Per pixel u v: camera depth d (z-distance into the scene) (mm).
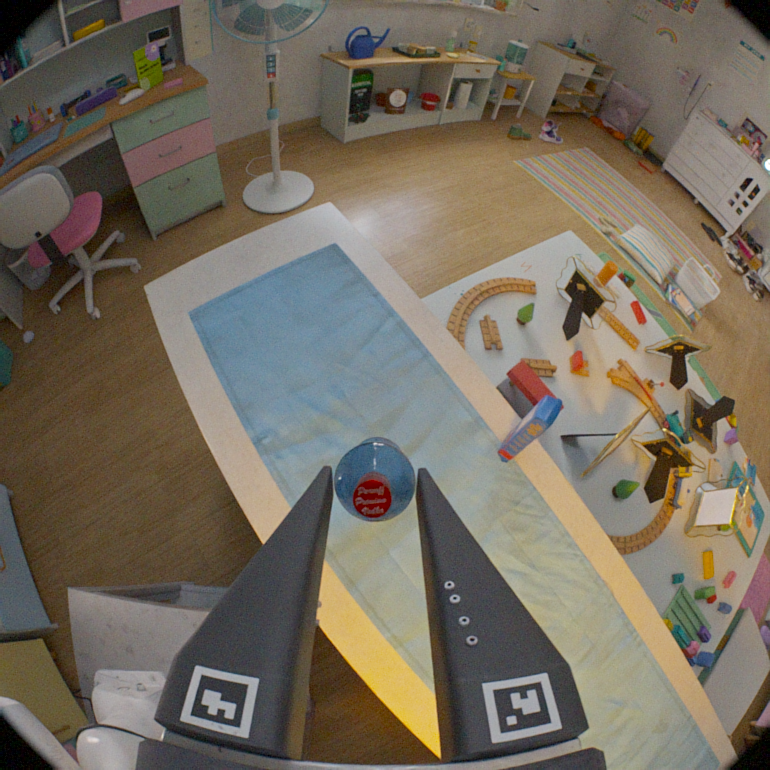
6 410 1077
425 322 542
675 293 1852
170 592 808
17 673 448
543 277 930
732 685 562
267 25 932
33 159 767
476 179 2044
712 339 1821
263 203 1688
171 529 1056
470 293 853
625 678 345
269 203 1690
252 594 100
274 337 499
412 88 2219
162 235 1573
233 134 1847
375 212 1779
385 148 2077
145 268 1477
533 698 68
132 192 1691
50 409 1132
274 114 1333
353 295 545
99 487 1058
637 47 2289
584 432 750
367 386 487
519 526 432
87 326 1313
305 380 479
